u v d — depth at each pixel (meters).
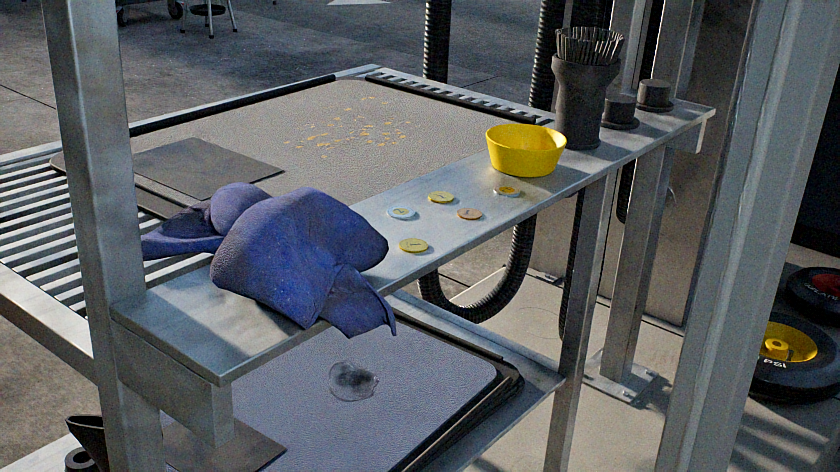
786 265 2.601
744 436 1.835
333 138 1.168
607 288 2.345
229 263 0.585
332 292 0.610
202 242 0.708
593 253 1.370
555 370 1.506
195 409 0.598
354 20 6.096
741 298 1.248
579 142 1.004
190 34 5.442
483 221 0.807
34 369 2.118
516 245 1.898
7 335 2.249
